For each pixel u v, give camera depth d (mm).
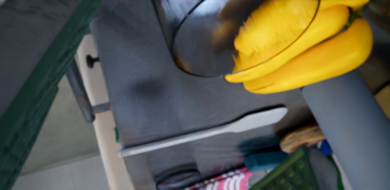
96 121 1227
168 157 598
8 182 68
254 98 498
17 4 50
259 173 988
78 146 2538
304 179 95
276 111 561
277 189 103
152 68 347
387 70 594
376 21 417
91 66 821
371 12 393
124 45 302
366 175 392
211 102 462
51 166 2659
